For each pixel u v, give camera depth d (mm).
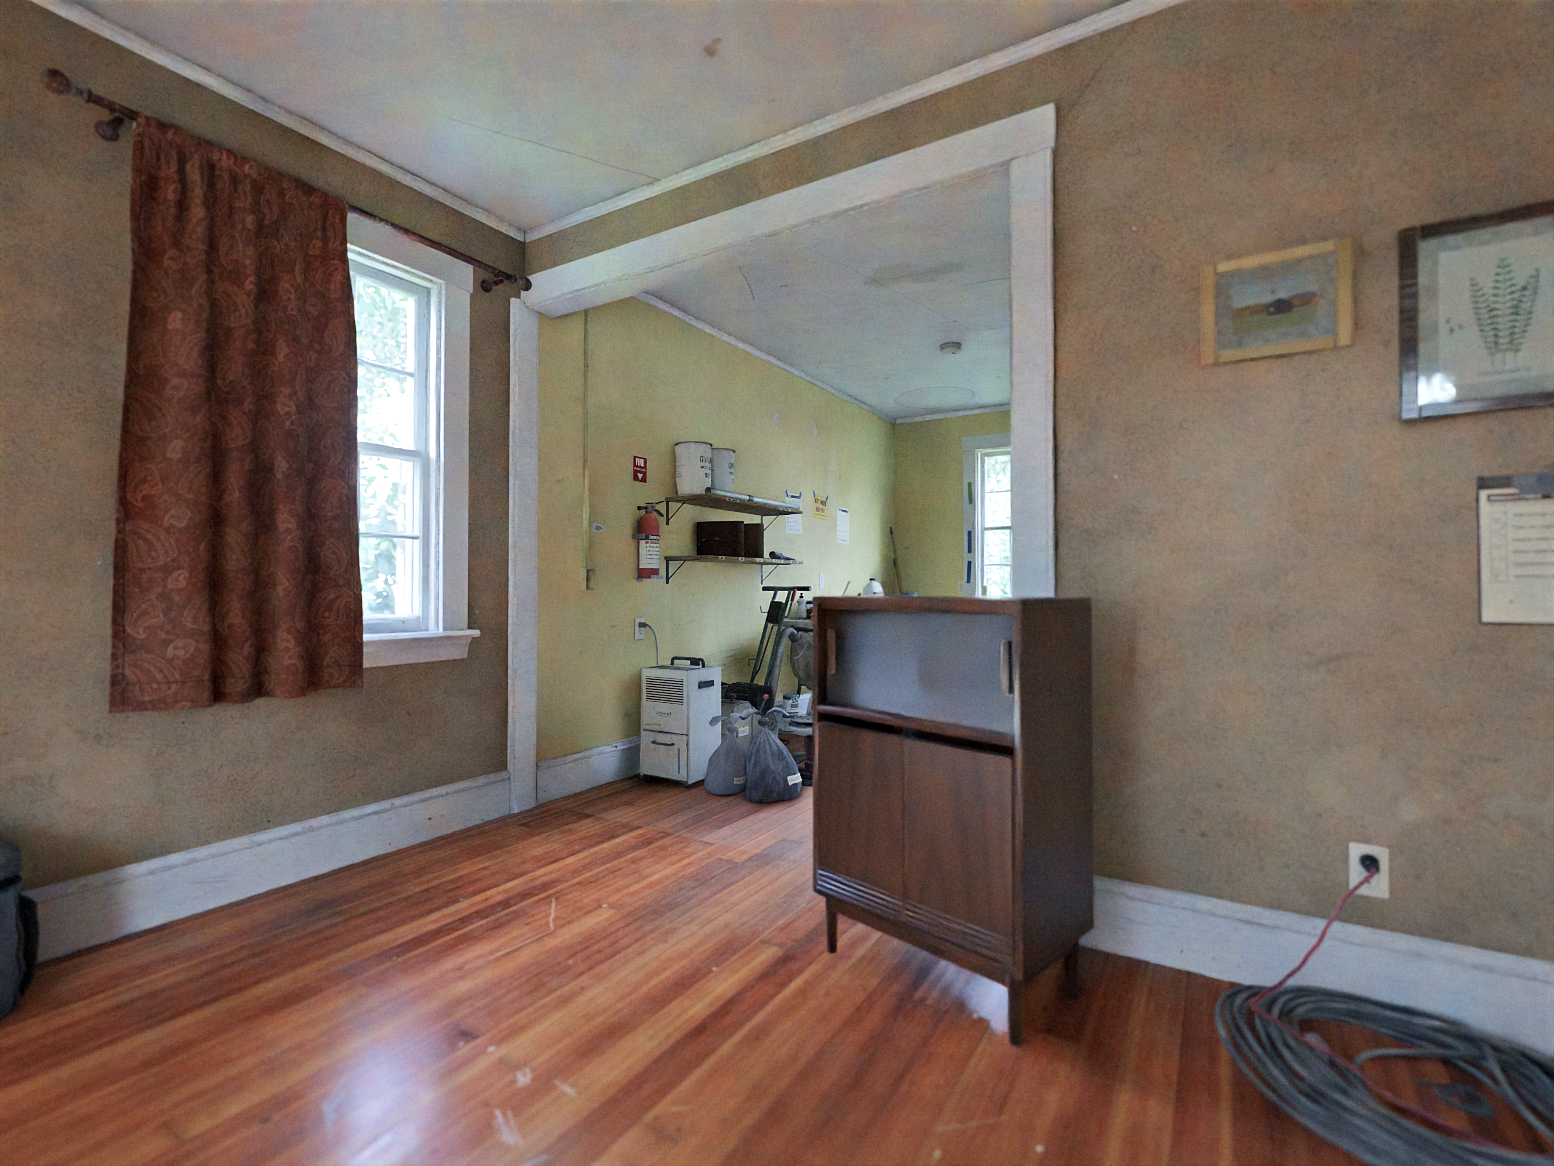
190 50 2100
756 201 2514
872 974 1794
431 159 2635
